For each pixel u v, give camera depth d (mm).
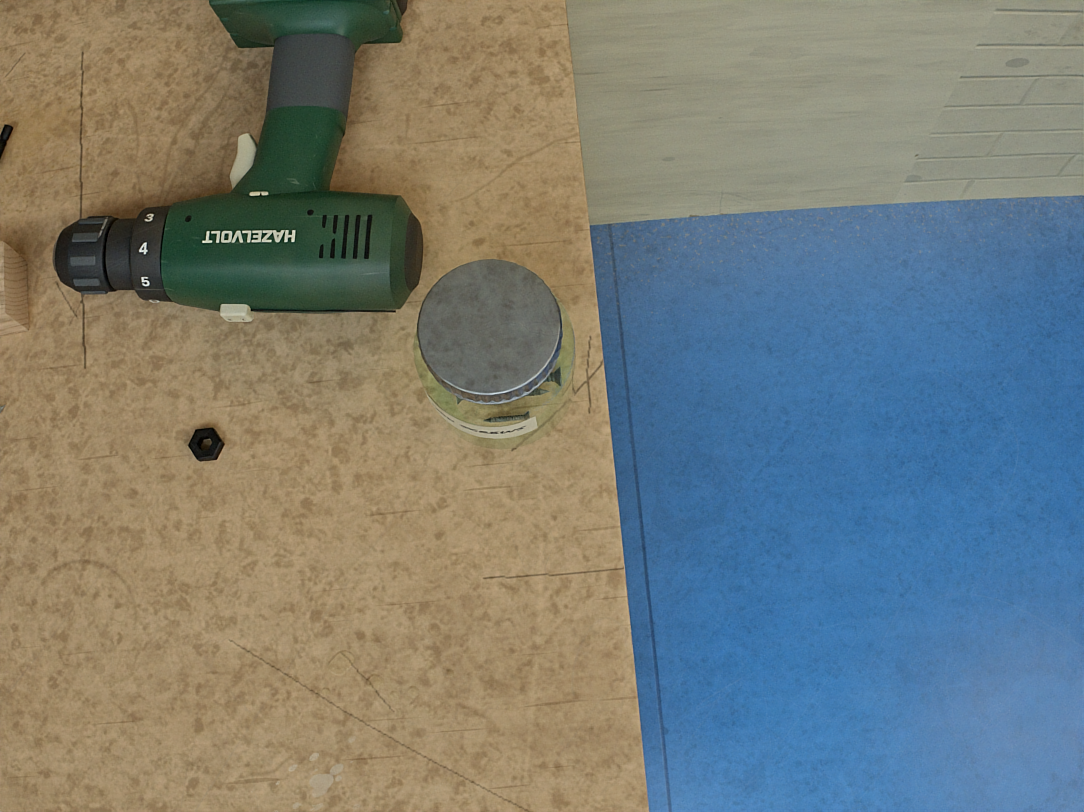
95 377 794
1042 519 1688
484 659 769
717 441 1703
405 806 757
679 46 1279
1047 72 1371
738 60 1318
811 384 1713
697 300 1730
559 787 759
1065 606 1672
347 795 758
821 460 1700
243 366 794
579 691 766
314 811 757
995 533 1685
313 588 775
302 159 760
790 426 1706
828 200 1724
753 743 1650
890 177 1657
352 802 758
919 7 1222
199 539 779
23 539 780
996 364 1717
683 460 1700
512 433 741
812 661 1664
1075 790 1638
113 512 782
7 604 774
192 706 765
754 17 1230
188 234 746
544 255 803
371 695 766
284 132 762
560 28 825
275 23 769
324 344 796
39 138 817
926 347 1720
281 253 742
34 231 808
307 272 743
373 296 753
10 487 784
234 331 797
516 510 781
